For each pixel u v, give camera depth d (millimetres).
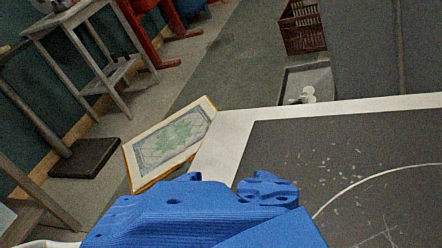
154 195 96
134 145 2079
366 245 224
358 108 374
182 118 2110
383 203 243
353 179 269
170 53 3193
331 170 285
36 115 2054
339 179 275
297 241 66
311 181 284
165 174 1742
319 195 270
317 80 1892
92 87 2399
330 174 282
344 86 1320
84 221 1718
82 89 2467
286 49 2229
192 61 2828
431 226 218
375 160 275
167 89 2583
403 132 287
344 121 325
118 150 2146
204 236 84
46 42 2309
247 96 2054
